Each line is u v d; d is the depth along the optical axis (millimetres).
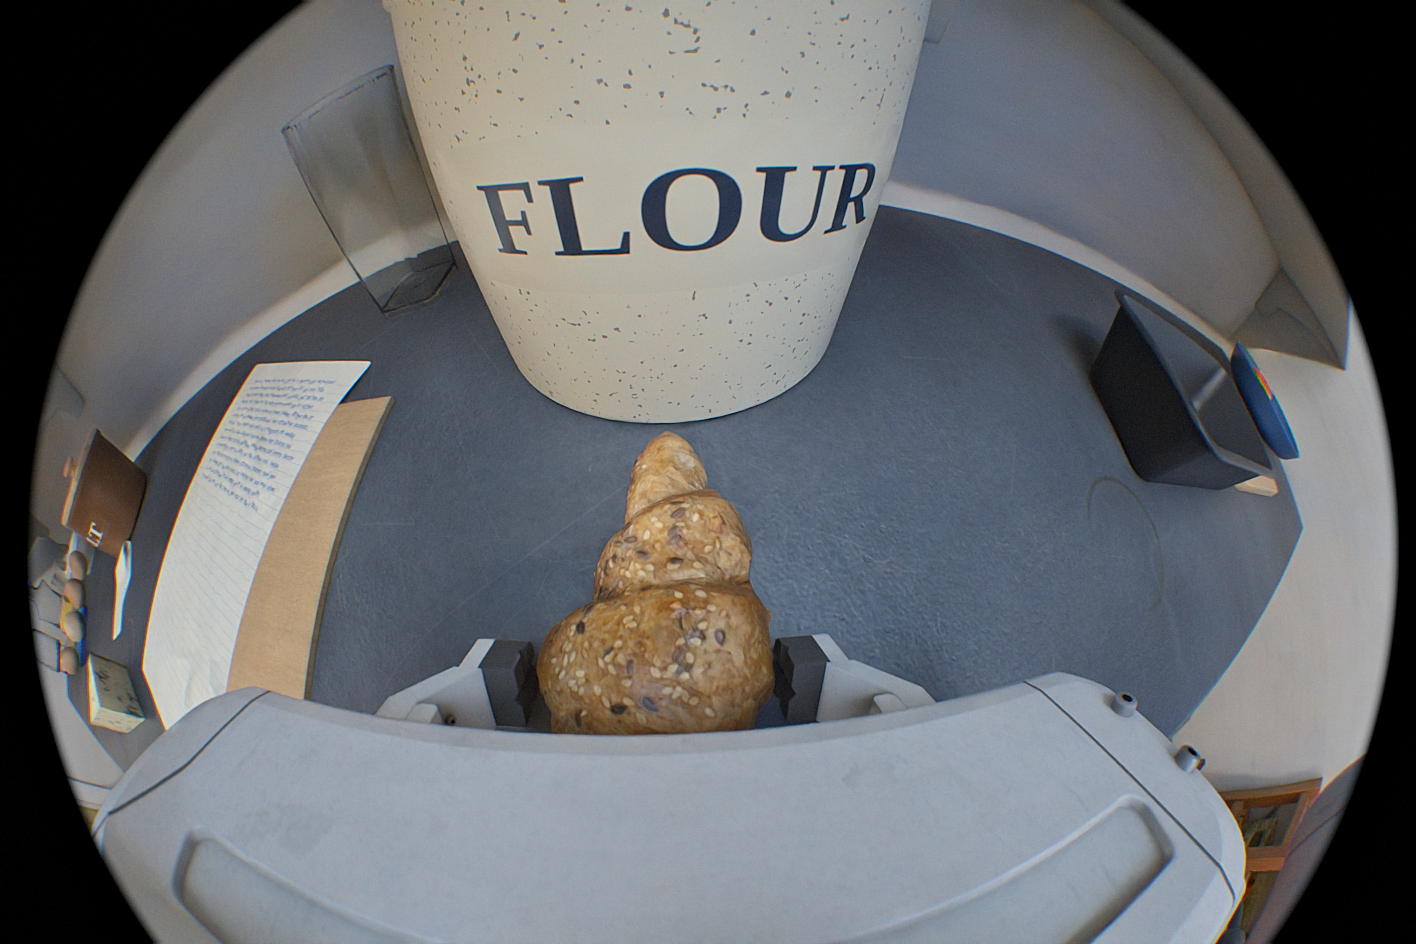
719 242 89
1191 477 156
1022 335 210
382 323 198
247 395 182
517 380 175
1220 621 142
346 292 219
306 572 134
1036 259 267
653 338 119
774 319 123
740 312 115
